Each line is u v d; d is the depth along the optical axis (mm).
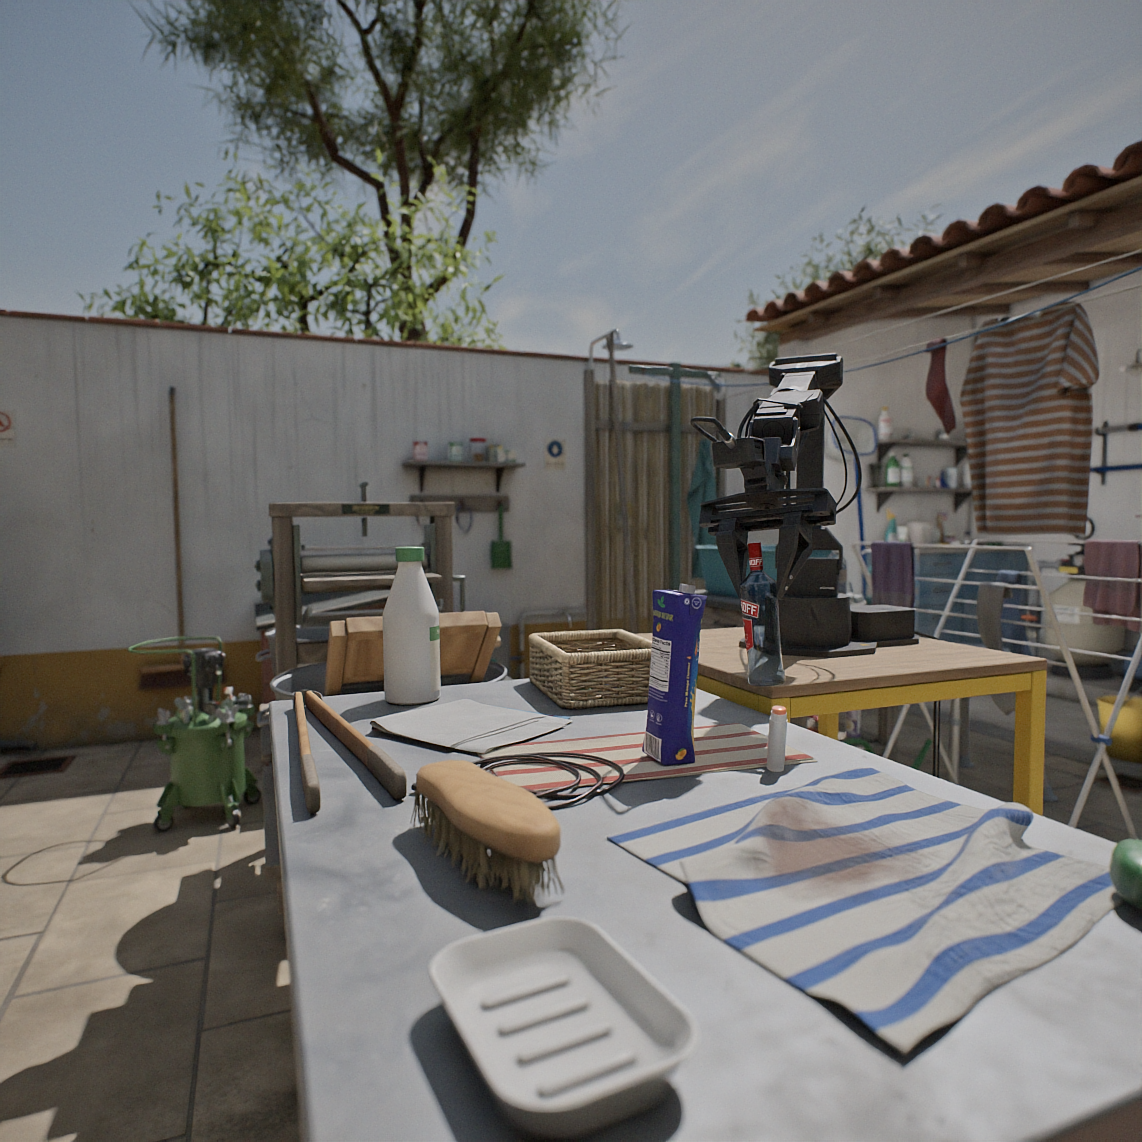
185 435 3845
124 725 3810
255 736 3903
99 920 2091
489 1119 303
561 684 972
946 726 3977
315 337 4033
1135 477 4772
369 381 4165
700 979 394
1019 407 2351
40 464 3622
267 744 2107
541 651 1067
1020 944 420
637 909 466
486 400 4415
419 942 431
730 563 875
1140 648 1991
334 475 4122
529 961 396
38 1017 1681
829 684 979
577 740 822
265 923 2068
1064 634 4647
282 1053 1558
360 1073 329
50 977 1830
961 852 514
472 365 4374
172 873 2368
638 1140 292
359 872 518
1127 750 3372
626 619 3921
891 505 5589
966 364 5793
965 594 5225
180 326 3796
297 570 1931
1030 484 2307
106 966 1874
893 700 1020
